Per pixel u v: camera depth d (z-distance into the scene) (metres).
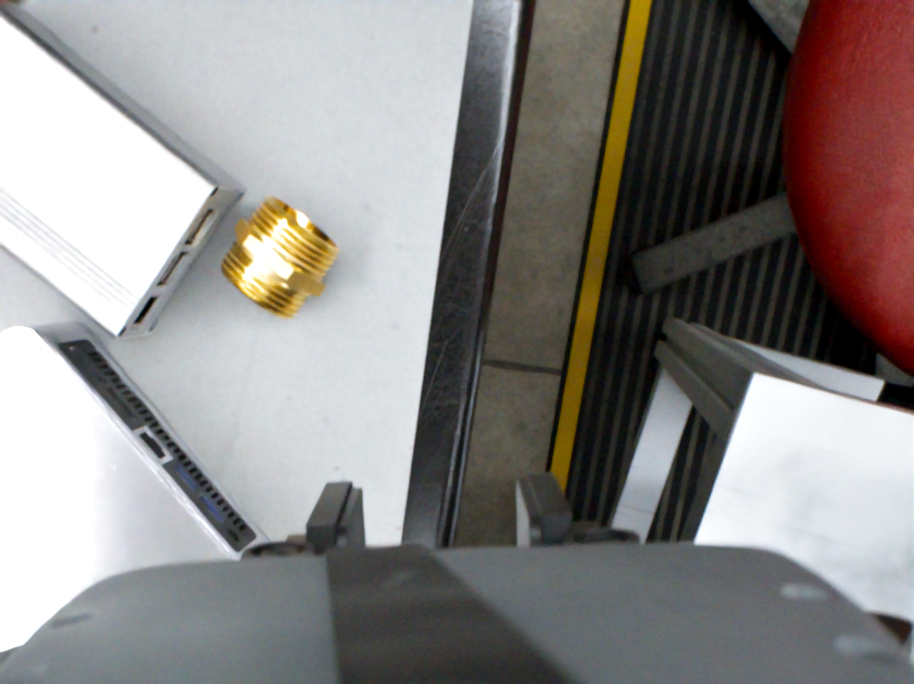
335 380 0.439
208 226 0.415
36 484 0.421
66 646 0.122
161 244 0.397
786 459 0.572
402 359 0.432
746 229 1.066
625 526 1.088
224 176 0.410
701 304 1.153
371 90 0.408
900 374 1.082
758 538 0.585
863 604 0.585
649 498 1.077
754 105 1.095
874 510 0.571
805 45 0.625
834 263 0.646
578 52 1.115
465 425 0.440
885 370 1.083
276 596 0.129
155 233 0.396
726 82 1.094
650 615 0.115
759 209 1.057
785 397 0.564
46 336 0.411
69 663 0.116
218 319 0.441
